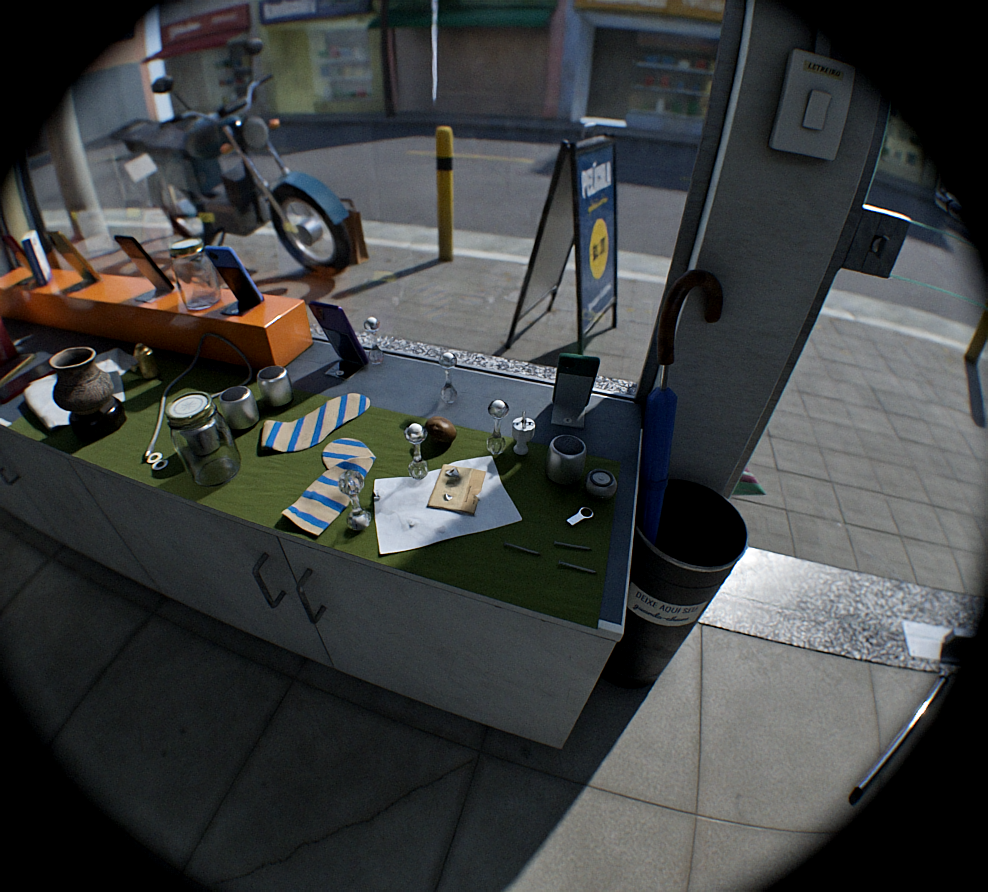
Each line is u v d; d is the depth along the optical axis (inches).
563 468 27.81
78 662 39.71
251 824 31.32
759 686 40.16
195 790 32.71
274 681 40.20
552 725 31.51
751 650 42.93
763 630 44.39
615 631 21.86
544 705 29.72
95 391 30.06
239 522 27.29
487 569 24.37
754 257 24.57
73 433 32.13
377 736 37.08
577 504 27.99
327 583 28.55
